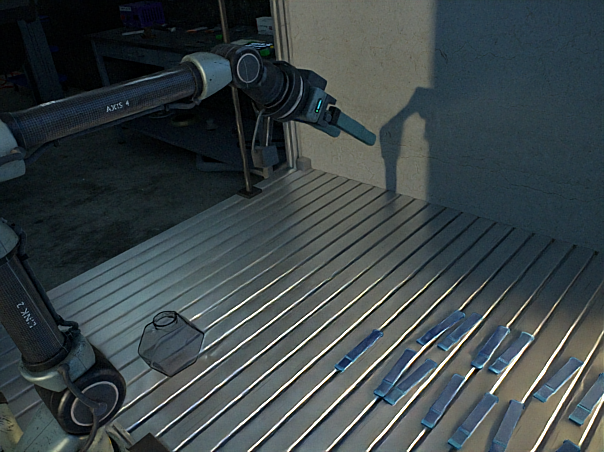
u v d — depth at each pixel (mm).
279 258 1324
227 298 1210
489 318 1063
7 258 448
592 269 1170
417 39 1317
